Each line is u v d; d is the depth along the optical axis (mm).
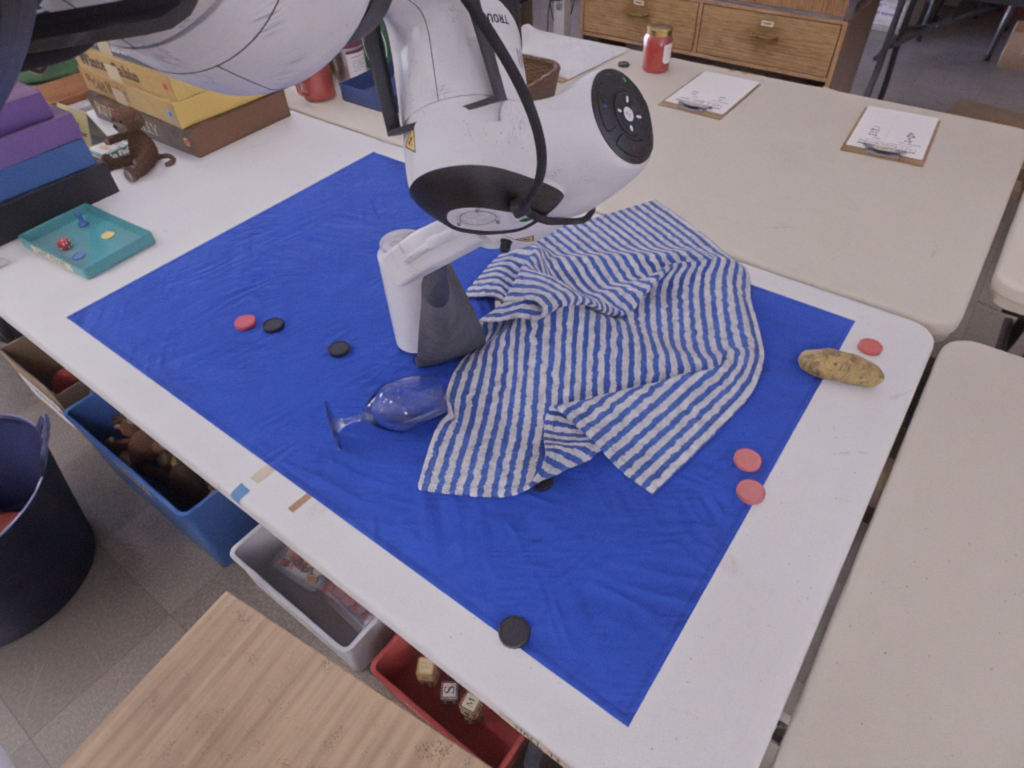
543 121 431
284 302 983
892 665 579
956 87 3289
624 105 446
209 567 1490
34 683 1315
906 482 717
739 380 816
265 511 717
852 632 601
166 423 815
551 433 764
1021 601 617
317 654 638
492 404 807
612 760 532
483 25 297
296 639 650
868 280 978
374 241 1095
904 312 927
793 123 1372
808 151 1280
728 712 555
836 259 1019
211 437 796
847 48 2635
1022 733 537
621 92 445
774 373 842
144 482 1371
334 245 1091
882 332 894
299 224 1142
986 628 600
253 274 1038
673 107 1442
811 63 2632
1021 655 581
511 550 671
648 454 749
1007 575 636
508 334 838
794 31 2601
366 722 593
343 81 1517
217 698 612
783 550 663
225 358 897
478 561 663
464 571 656
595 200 492
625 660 588
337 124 1457
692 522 688
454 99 424
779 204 1142
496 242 584
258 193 1229
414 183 444
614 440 751
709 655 590
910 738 537
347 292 996
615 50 1713
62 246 1095
